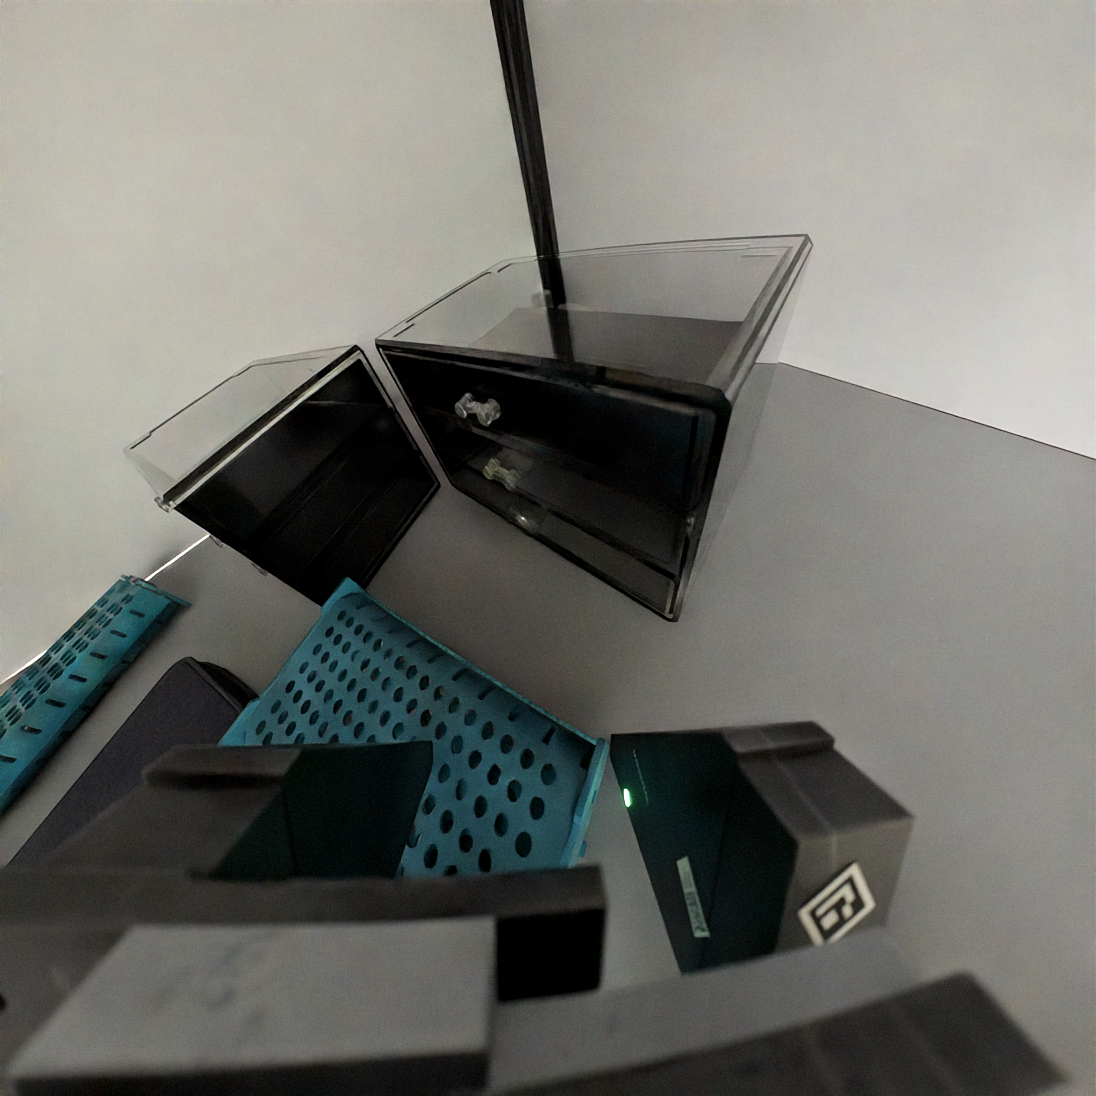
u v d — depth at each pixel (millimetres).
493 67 321
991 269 158
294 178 275
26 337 219
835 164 188
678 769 73
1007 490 162
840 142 181
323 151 278
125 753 166
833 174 192
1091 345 143
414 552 252
